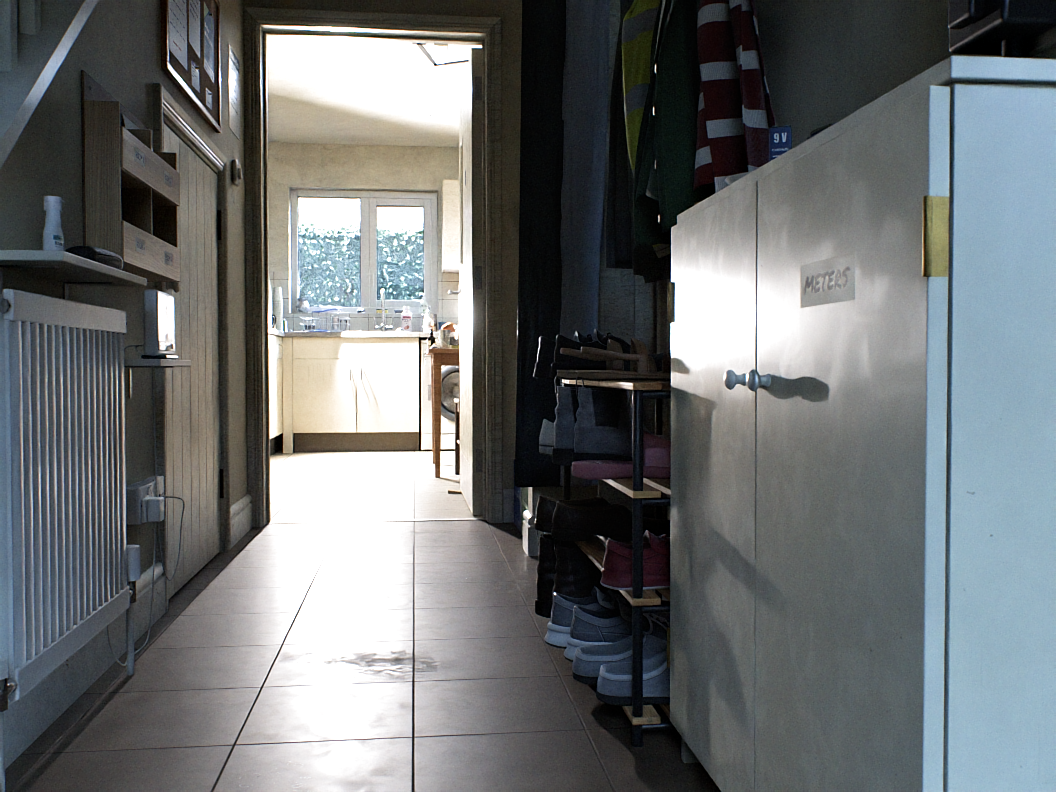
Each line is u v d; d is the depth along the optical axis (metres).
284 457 6.947
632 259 2.237
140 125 2.361
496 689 1.922
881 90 1.330
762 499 1.148
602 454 1.914
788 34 1.659
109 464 1.853
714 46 1.706
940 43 1.180
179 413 2.765
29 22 1.811
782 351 1.084
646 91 2.054
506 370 4.007
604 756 1.590
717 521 1.320
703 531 1.384
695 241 1.418
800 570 1.036
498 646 2.220
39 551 1.500
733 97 1.725
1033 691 0.794
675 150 1.831
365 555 3.302
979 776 0.790
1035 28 0.949
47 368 1.548
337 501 4.644
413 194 8.067
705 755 1.379
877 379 0.862
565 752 1.607
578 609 1.937
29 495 1.462
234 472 3.604
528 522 3.286
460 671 2.037
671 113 1.844
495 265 3.976
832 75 1.485
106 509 1.826
